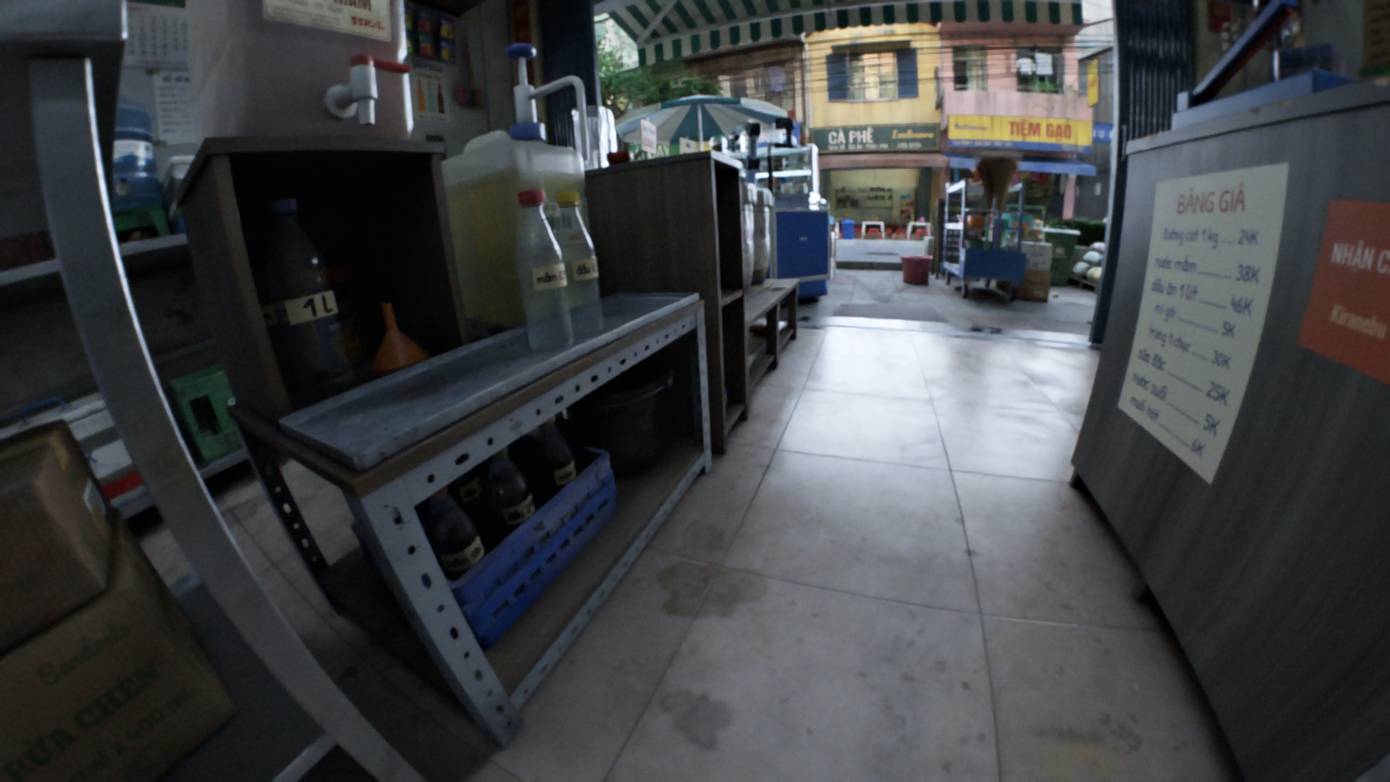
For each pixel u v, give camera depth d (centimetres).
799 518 84.0
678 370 106.9
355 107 38.6
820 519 82.9
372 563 55.8
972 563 65.6
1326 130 17.0
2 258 45.6
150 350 100.8
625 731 45.6
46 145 8.5
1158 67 115.4
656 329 71.4
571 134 253.1
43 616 12.4
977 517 76.6
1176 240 44.8
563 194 57.4
